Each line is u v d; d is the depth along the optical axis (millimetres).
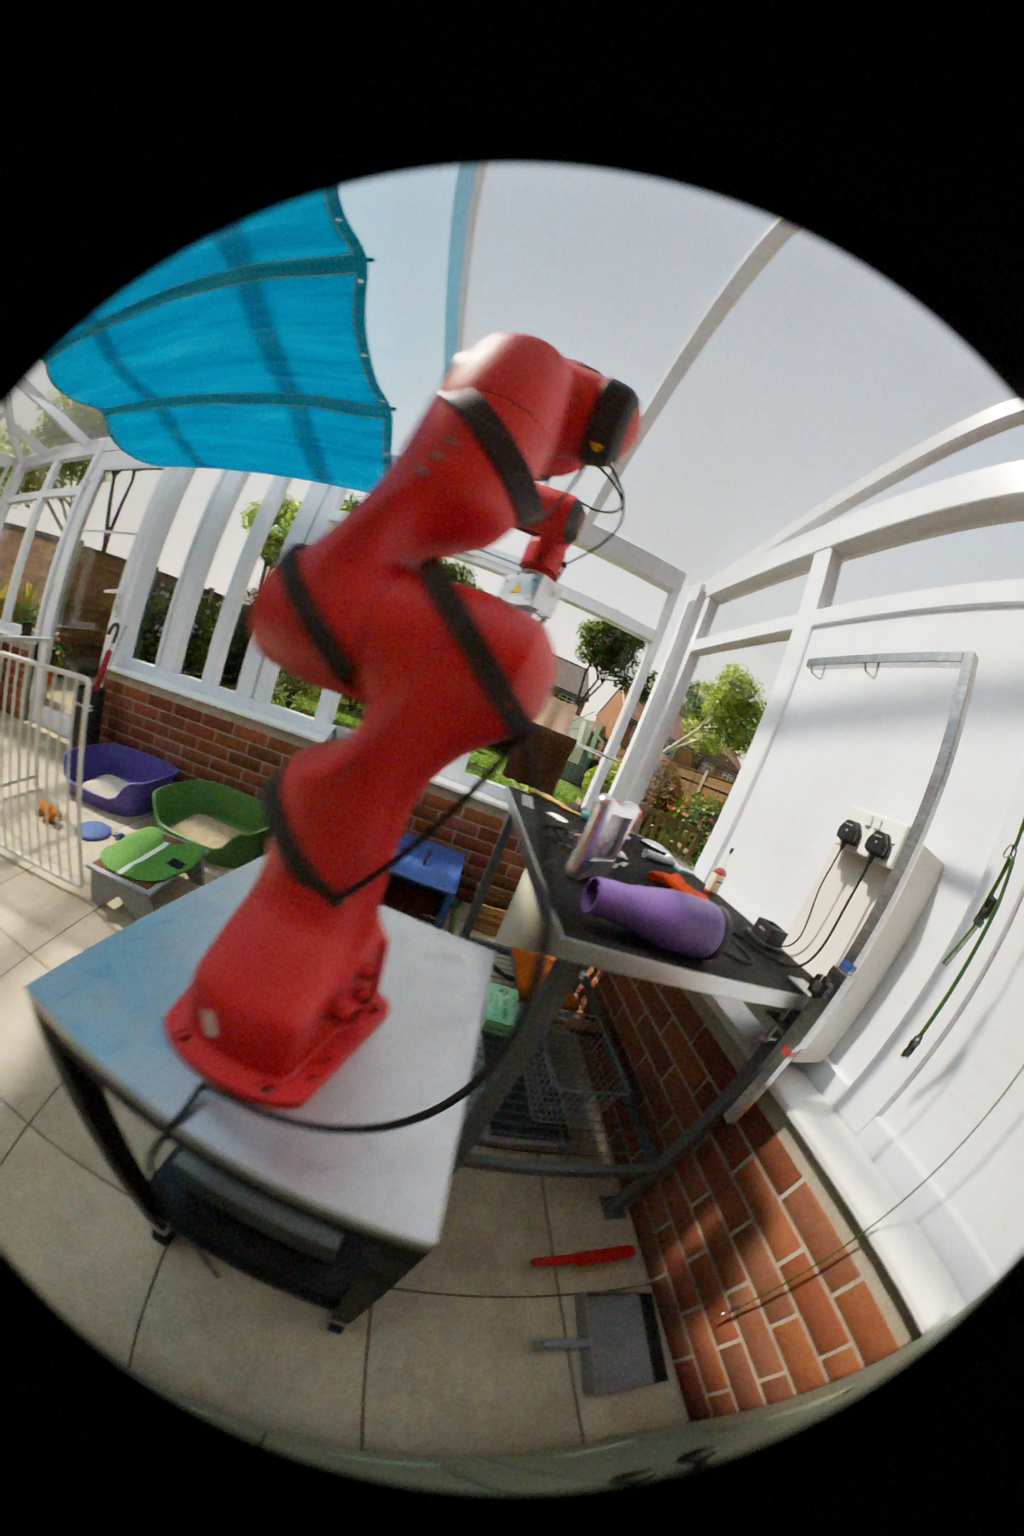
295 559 224
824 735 908
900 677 675
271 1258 323
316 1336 305
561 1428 203
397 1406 214
